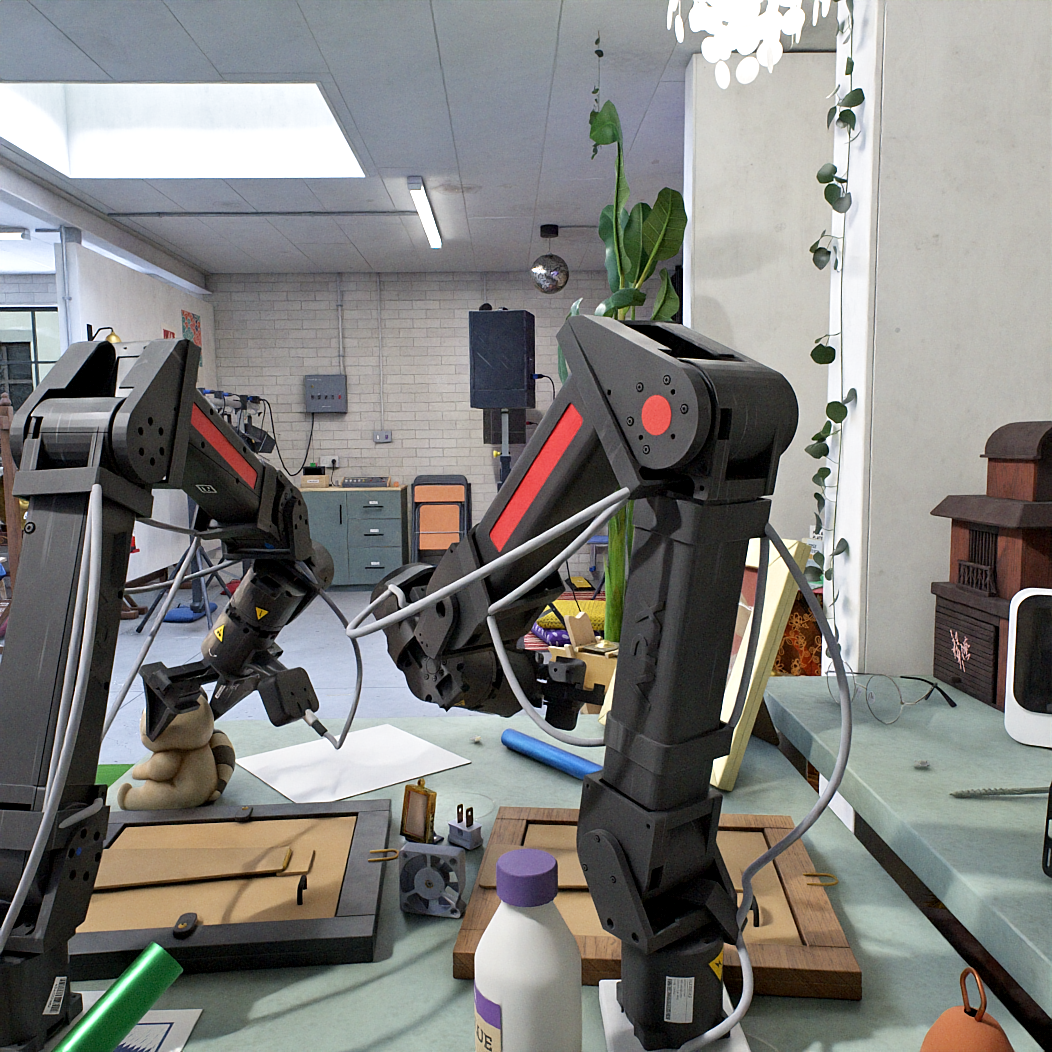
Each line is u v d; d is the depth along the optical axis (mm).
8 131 4146
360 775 1013
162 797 906
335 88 3569
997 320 1224
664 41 3177
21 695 567
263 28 3049
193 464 727
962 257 1215
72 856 551
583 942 639
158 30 3057
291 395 7569
